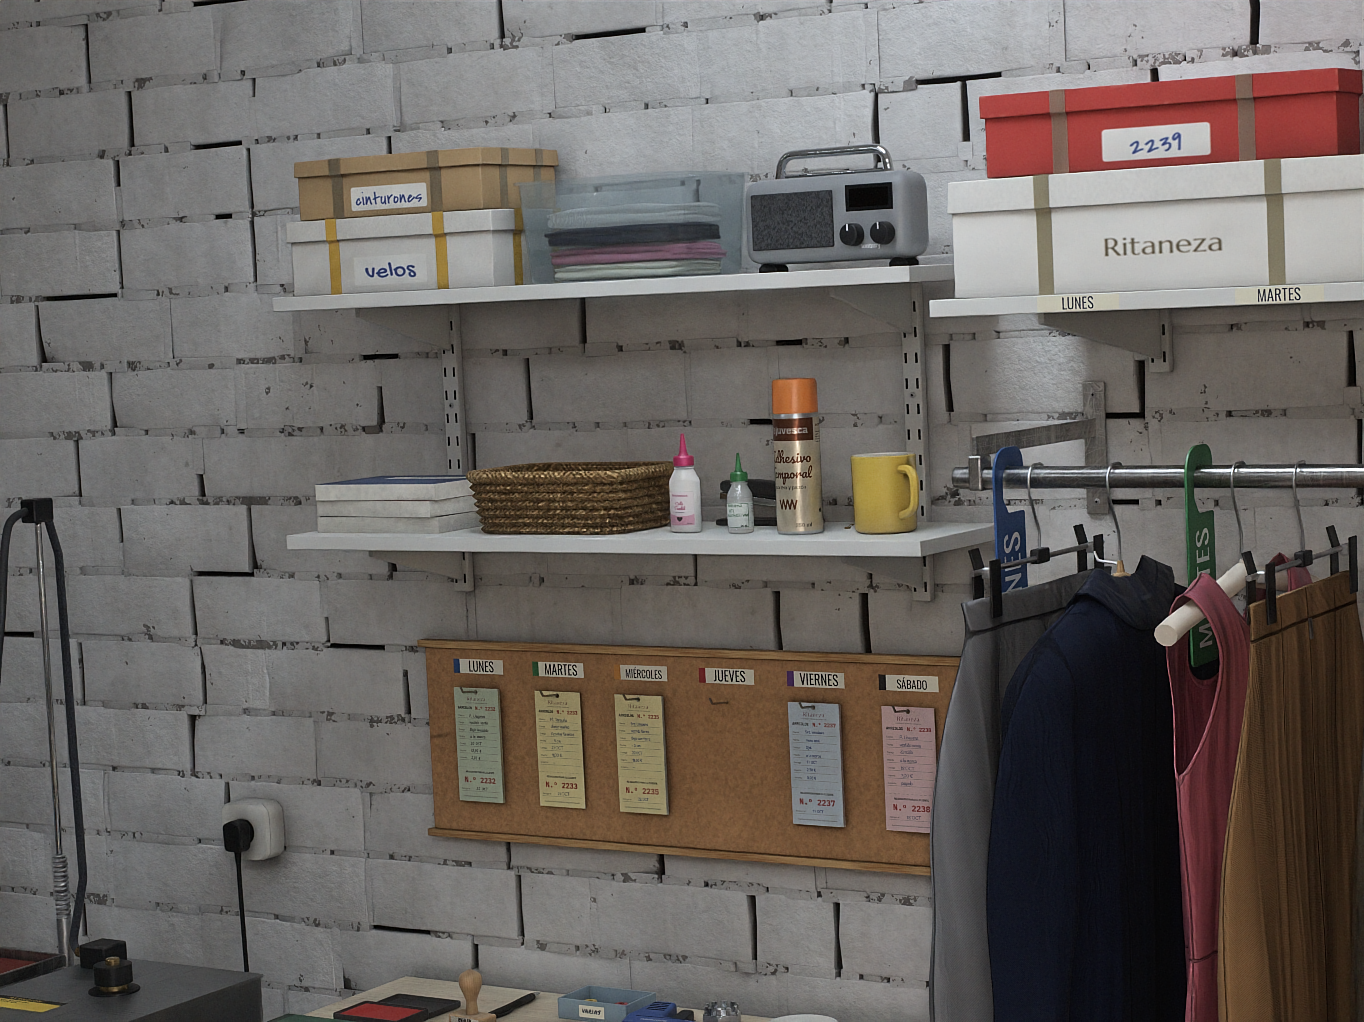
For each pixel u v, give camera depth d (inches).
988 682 117.12
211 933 167.17
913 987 141.94
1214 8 128.78
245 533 162.83
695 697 146.58
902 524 132.69
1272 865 111.27
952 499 138.22
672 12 144.18
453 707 155.15
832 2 139.87
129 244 165.68
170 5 162.15
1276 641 112.13
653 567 148.02
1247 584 110.94
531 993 151.77
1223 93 114.84
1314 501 128.34
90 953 159.61
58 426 170.02
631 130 146.13
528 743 152.63
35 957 163.35
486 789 153.97
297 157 158.17
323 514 149.50
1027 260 119.63
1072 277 118.60
